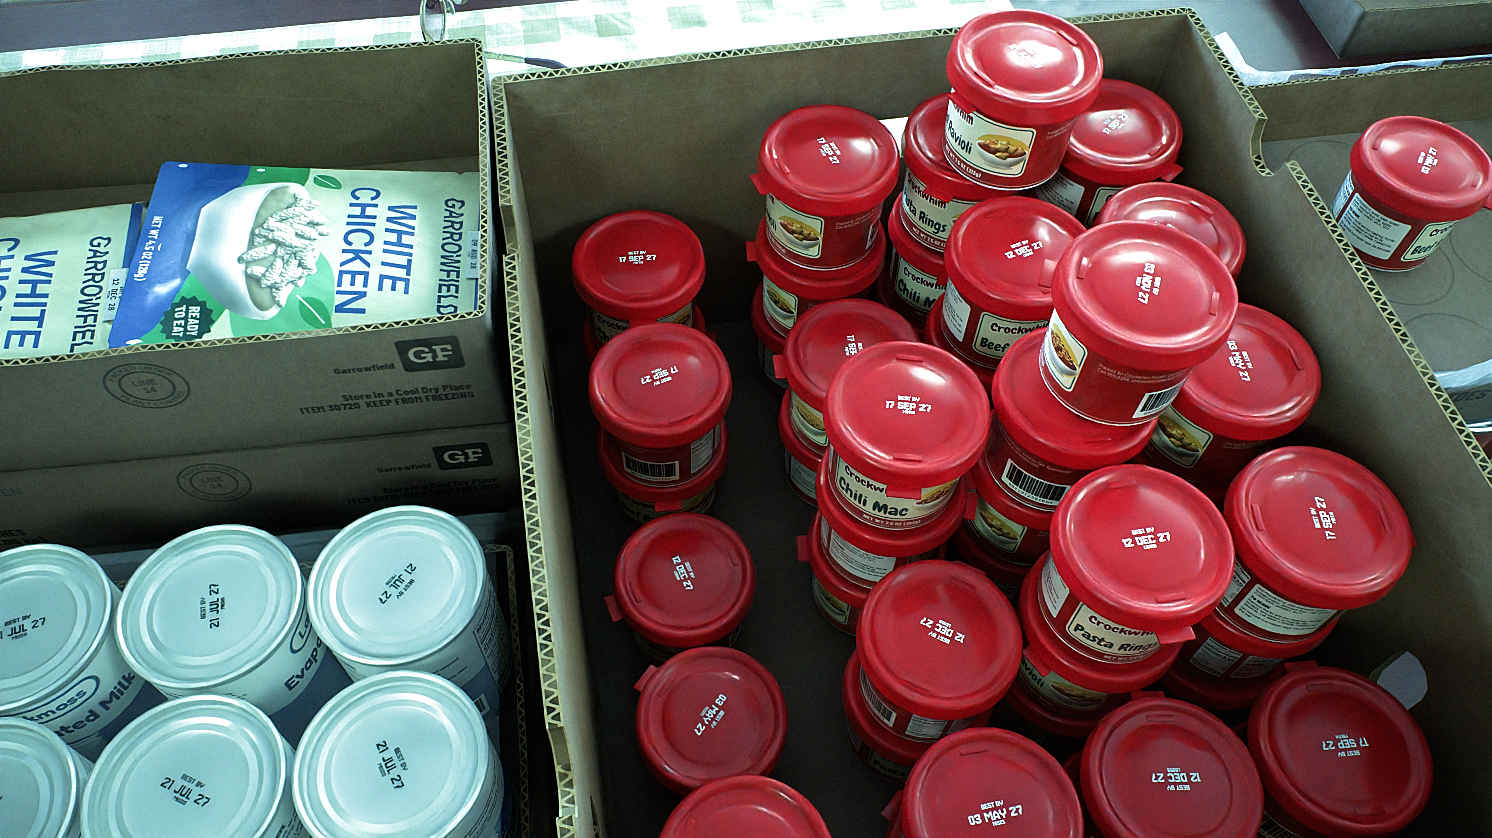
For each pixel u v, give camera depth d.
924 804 0.498
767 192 0.626
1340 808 0.502
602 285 0.659
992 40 0.588
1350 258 0.554
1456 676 0.516
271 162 0.660
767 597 0.690
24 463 0.550
